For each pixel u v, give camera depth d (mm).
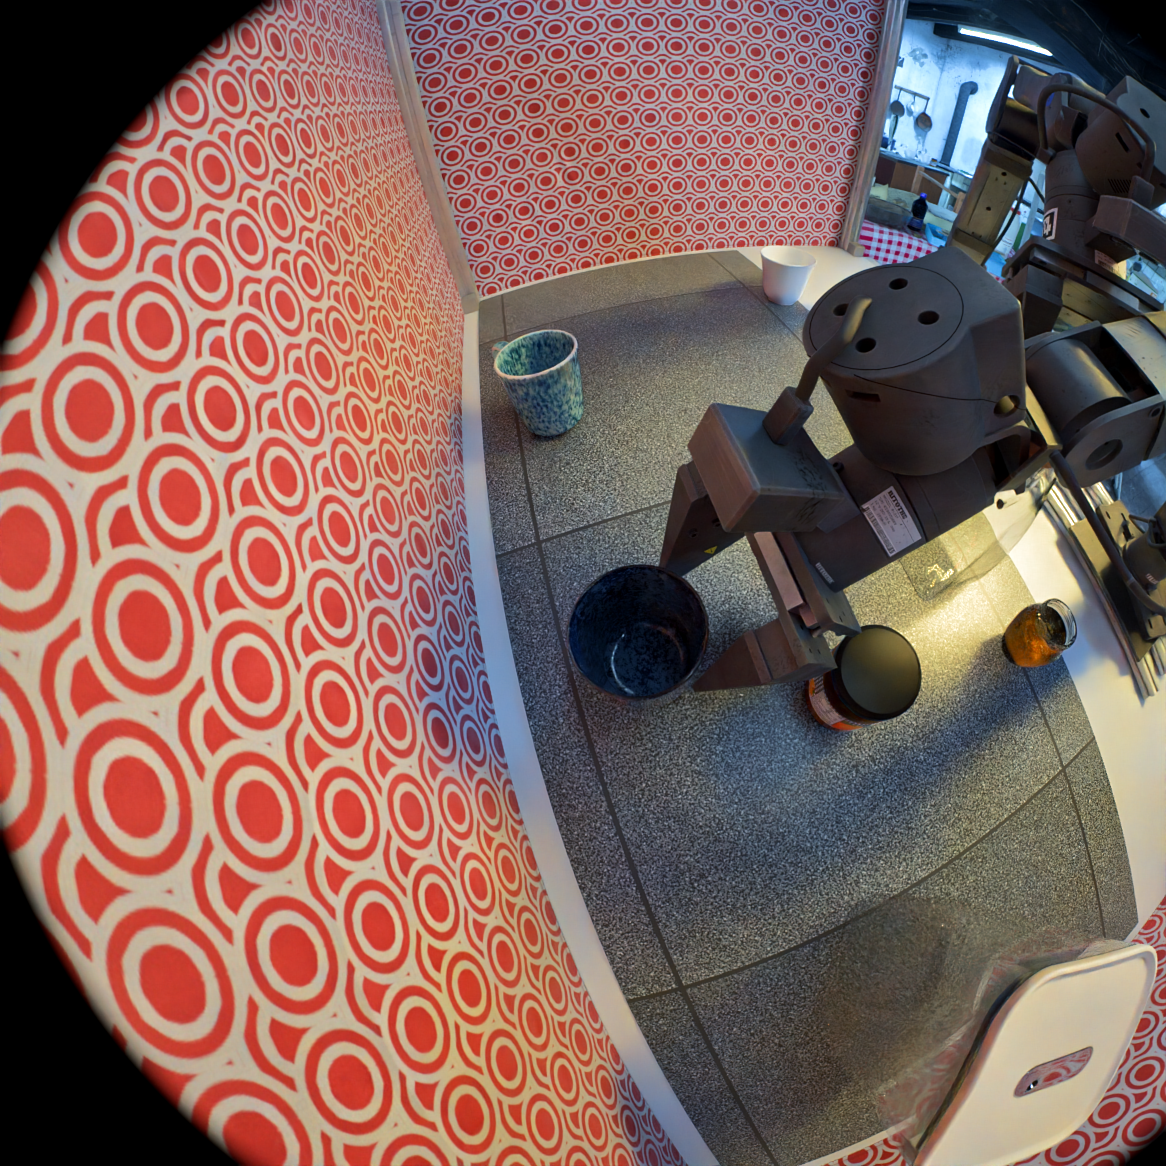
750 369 493
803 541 188
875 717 244
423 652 234
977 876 254
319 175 124
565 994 198
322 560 152
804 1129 154
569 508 402
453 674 269
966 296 90
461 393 488
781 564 184
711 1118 168
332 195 147
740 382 481
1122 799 263
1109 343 118
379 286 245
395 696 186
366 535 199
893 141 1947
